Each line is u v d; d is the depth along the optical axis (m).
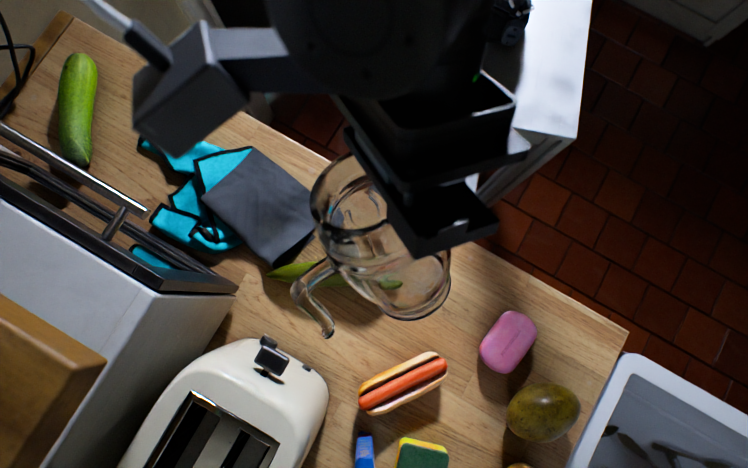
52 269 0.398
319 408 0.531
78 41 0.708
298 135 1.639
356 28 0.133
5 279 0.396
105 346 0.389
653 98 1.693
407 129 0.193
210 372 0.456
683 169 1.653
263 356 0.485
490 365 0.621
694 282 1.591
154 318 0.417
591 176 1.641
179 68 0.179
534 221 1.611
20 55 0.700
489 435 0.633
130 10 0.845
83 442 0.416
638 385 0.747
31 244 0.401
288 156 0.687
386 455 0.625
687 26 1.708
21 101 0.691
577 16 0.740
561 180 1.636
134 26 0.173
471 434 0.632
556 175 1.647
